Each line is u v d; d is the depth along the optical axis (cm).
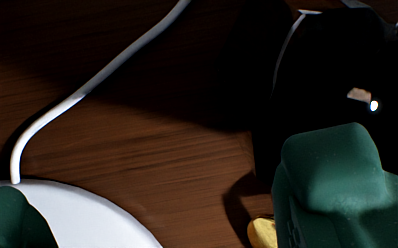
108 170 33.1
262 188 33.3
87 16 30.1
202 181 33.2
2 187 10.5
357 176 9.4
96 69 31.0
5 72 31.2
